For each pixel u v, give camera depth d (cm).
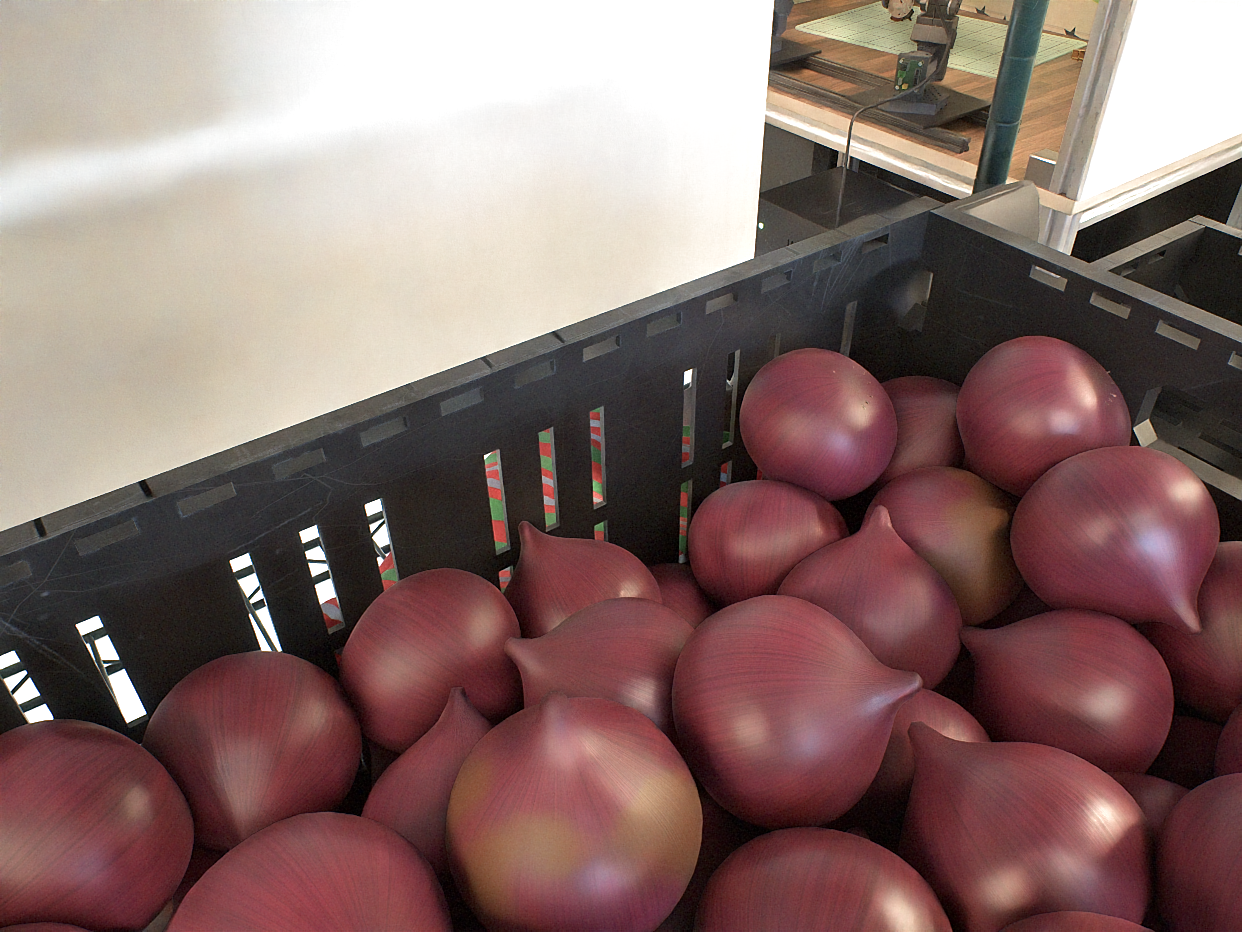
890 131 144.4
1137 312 41.4
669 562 50.5
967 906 26.6
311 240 70.2
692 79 82.7
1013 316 46.6
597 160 81.2
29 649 31.7
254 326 71.0
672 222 89.5
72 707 33.8
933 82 162.0
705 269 95.1
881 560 37.6
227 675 33.3
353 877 23.9
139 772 29.1
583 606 39.1
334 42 64.3
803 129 158.4
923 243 49.4
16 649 31.4
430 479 38.1
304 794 32.8
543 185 79.3
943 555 40.7
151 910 29.2
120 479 70.9
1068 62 169.8
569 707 25.9
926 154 139.8
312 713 33.4
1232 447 65.4
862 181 208.9
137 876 28.2
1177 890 25.5
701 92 83.9
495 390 37.8
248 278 68.9
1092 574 35.9
